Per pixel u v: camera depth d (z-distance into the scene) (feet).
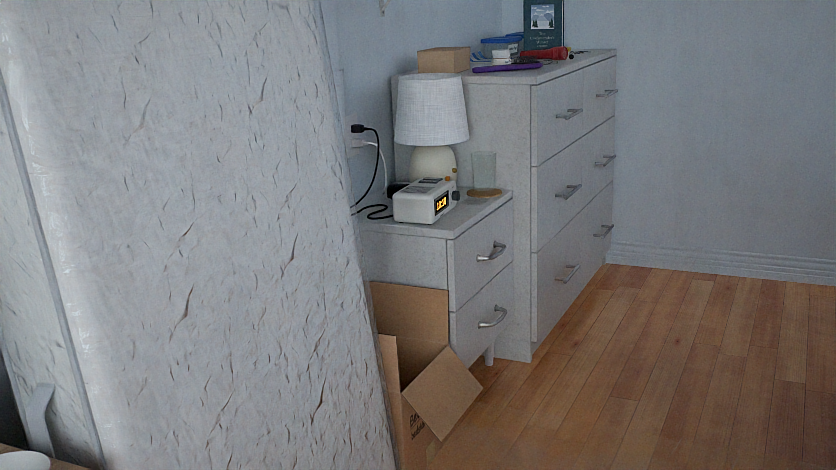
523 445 6.680
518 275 7.934
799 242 9.902
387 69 7.981
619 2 10.033
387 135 8.102
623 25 10.088
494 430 6.930
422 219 6.605
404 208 6.637
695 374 7.763
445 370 6.384
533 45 9.302
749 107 9.726
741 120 9.804
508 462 6.452
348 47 7.280
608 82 9.873
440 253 6.556
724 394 7.364
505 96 7.489
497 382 7.776
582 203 9.227
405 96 7.187
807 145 9.567
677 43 9.875
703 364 7.959
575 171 8.822
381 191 7.835
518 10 10.599
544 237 7.968
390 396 5.881
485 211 7.075
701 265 10.443
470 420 7.105
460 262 6.653
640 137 10.377
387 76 7.993
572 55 8.873
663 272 10.534
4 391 4.366
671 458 6.408
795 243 9.925
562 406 7.278
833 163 9.500
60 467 3.356
